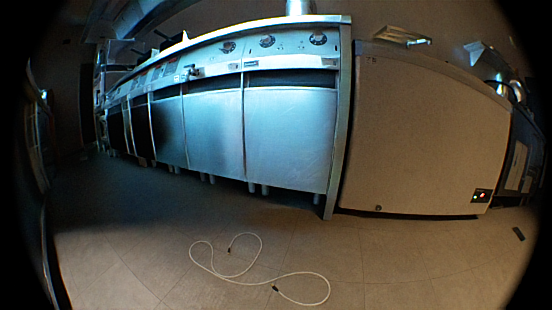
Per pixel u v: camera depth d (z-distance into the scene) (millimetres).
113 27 1135
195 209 768
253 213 781
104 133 1483
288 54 534
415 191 589
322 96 565
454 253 365
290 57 536
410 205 615
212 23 1316
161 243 509
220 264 478
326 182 667
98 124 1560
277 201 892
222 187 1013
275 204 864
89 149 1862
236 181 1104
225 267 469
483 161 392
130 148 1112
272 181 742
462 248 363
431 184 551
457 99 395
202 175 1058
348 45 469
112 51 1024
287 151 675
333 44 490
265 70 599
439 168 518
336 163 626
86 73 1817
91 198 622
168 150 911
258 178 760
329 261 506
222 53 619
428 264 381
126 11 969
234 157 763
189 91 755
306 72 581
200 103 727
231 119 704
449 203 532
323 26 490
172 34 1482
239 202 866
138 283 303
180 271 413
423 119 493
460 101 390
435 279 303
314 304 345
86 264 226
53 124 646
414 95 479
